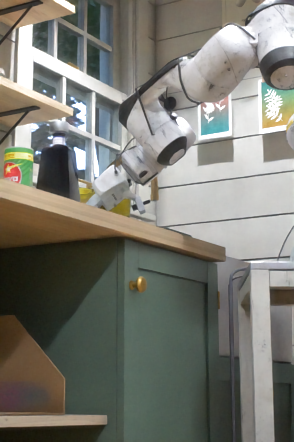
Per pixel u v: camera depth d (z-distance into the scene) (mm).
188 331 2166
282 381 2664
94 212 1844
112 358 1921
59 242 2055
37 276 2071
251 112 3188
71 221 1812
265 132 3059
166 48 3437
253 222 3097
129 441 1885
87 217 1821
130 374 1920
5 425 1631
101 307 1962
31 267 2086
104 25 3440
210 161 3235
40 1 2537
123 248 1965
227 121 3151
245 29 1939
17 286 2096
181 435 2078
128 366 1917
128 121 2177
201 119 3208
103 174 2172
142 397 1961
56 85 2978
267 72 1872
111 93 3200
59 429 1955
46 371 1878
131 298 1961
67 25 3100
